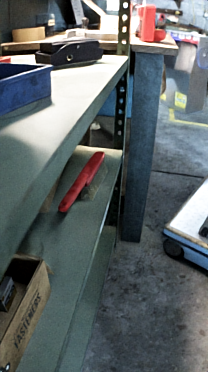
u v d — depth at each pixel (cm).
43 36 82.4
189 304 97.0
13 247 19.0
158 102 84.3
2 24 80.5
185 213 115.5
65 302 46.1
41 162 23.8
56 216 64.8
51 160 24.9
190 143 208.2
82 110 34.3
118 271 111.0
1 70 42.4
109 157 87.7
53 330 41.3
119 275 109.3
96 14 153.3
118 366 76.9
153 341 84.7
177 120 246.2
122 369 75.9
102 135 160.7
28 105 36.1
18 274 46.8
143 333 87.5
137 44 71.7
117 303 98.3
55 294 47.4
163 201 149.1
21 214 19.9
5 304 41.6
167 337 85.7
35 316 41.1
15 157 24.4
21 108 35.2
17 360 34.9
